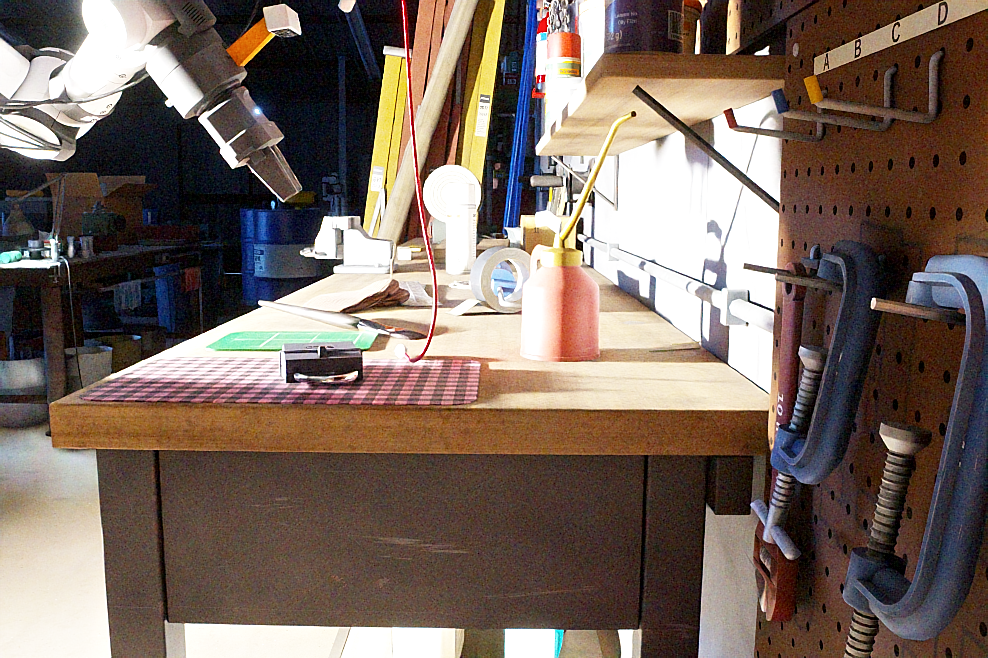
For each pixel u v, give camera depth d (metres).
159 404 0.699
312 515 0.729
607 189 1.909
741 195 0.854
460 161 4.313
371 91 11.973
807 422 0.506
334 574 0.736
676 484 0.718
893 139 0.464
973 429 0.327
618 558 0.732
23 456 3.666
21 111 1.053
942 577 0.332
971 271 0.344
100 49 0.988
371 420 0.697
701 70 0.658
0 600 2.336
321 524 0.730
